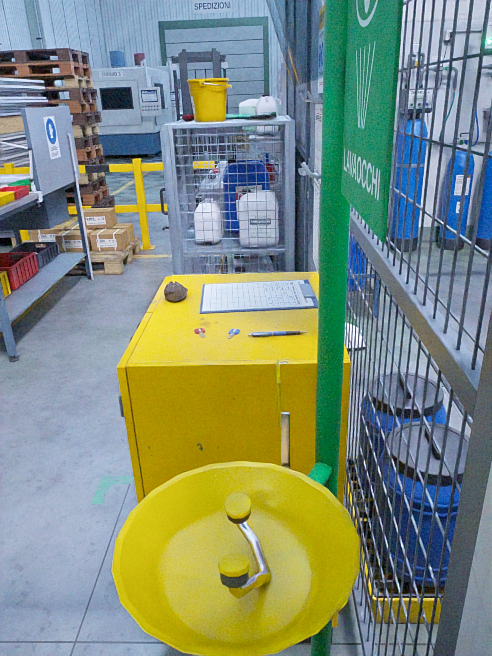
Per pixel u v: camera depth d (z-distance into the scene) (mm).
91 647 1481
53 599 1629
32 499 2046
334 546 636
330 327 778
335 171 687
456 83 4599
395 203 4893
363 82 501
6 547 1828
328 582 603
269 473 738
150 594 600
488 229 4878
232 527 714
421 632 1487
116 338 3409
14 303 3391
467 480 549
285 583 632
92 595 1637
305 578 634
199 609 603
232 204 3217
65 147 3961
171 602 609
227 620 590
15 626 1549
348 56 586
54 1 16233
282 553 673
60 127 3872
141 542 649
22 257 3918
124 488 2085
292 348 1161
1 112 5308
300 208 3541
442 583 1481
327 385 819
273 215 2908
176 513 706
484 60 4584
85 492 2072
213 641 561
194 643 534
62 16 16854
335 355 797
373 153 462
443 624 637
